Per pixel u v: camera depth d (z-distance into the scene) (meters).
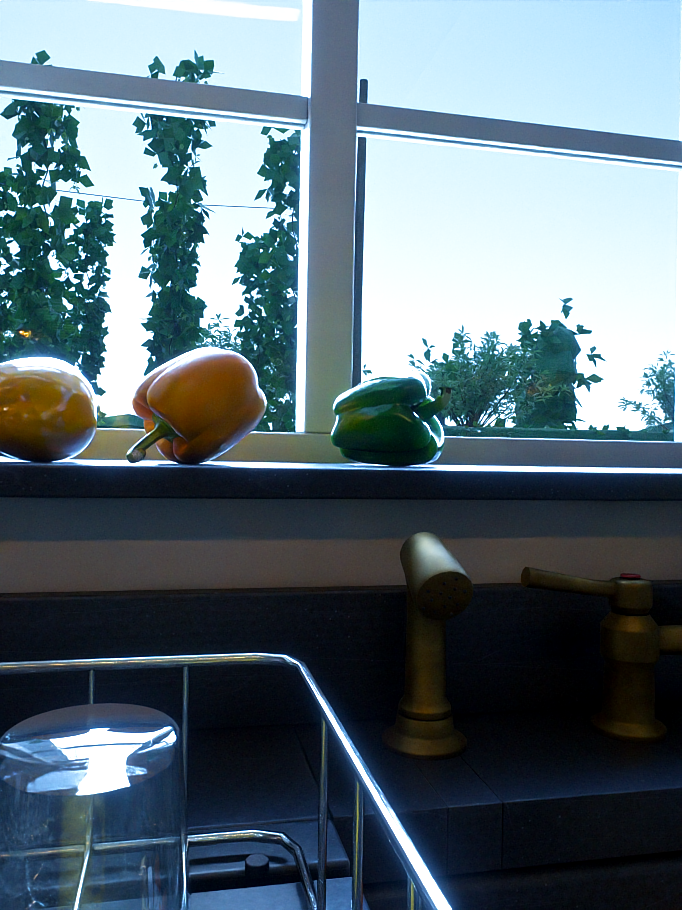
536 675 0.601
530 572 0.542
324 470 0.555
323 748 0.309
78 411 0.586
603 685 0.568
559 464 0.911
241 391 0.613
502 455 0.895
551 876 0.444
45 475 0.514
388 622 0.576
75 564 0.547
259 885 0.367
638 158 0.950
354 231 0.857
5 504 0.537
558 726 0.569
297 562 0.581
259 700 0.555
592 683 0.612
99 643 0.531
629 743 0.538
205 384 0.598
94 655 0.531
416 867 0.188
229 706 0.550
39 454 0.574
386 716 0.575
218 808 0.429
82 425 0.591
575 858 0.453
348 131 0.855
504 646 0.596
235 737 0.536
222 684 0.549
